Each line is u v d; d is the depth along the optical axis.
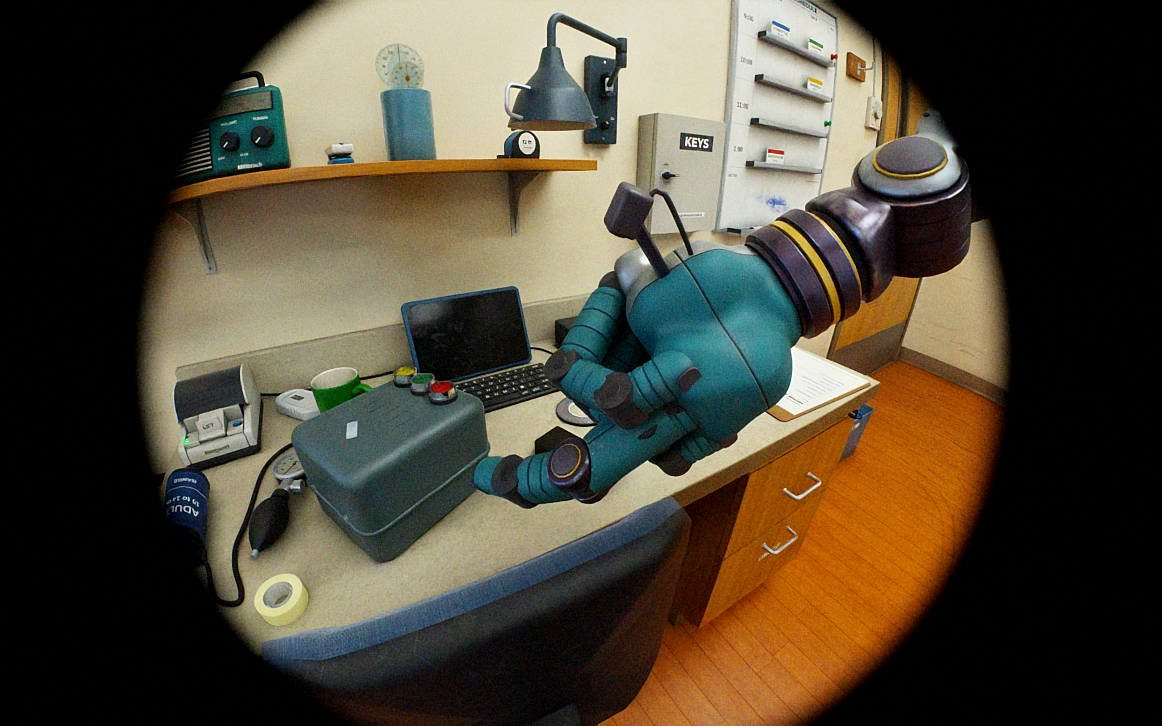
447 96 0.713
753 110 1.071
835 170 1.401
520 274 0.938
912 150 0.200
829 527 1.305
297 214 0.667
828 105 1.224
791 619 1.010
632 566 0.280
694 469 0.566
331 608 0.362
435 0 0.628
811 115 1.199
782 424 0.665
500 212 0.857
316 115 0.619
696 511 0.828
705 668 0.907
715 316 0.225
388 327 0.824
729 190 1.144
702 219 1.054
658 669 0.913
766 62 1.026
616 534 0.300
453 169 0.599
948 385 2.220
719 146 0.986
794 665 0.887
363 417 0.453
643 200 0.198
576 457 0.243
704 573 0.843
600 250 1.023
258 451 0.586
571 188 0.917
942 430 1.790
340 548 0.431
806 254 0.217
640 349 0.301
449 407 0.475
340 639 0.216
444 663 0.220
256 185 0.474
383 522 0.396
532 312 0.970
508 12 0.697
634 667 0.401
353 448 0.400
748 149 1.119
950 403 2.023
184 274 0.599
